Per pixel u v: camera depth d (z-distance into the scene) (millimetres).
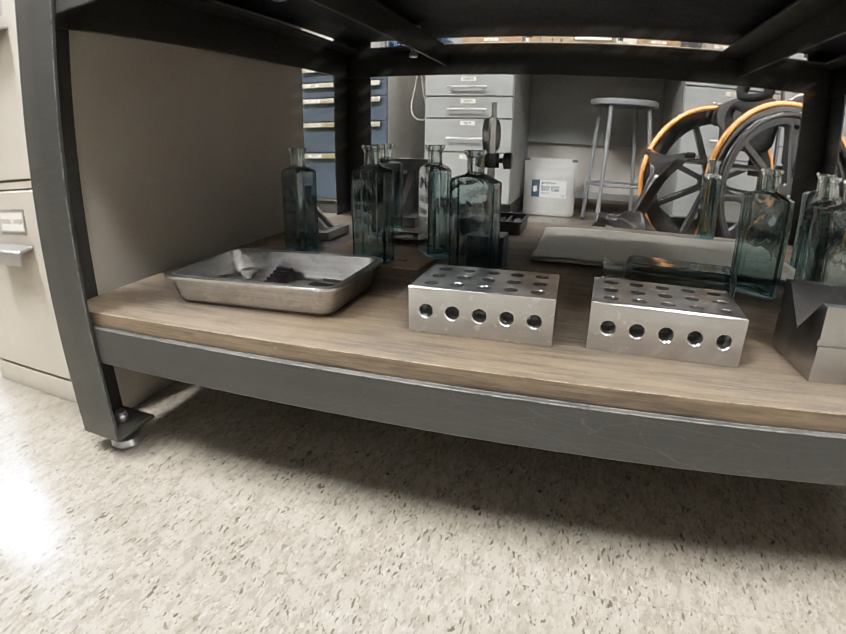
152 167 770
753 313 620
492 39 2316
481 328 523
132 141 720
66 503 549
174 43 715
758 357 485
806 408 383
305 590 468
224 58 891
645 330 480
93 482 595
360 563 506
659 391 418
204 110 866
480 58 1192
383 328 551
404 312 602
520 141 2756
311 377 503
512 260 867
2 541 469
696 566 492
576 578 488
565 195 2849
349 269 706
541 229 1174
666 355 481
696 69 1060
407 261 829
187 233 874
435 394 468
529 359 480
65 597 417
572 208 2890
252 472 646
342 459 683
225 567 487
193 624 415
